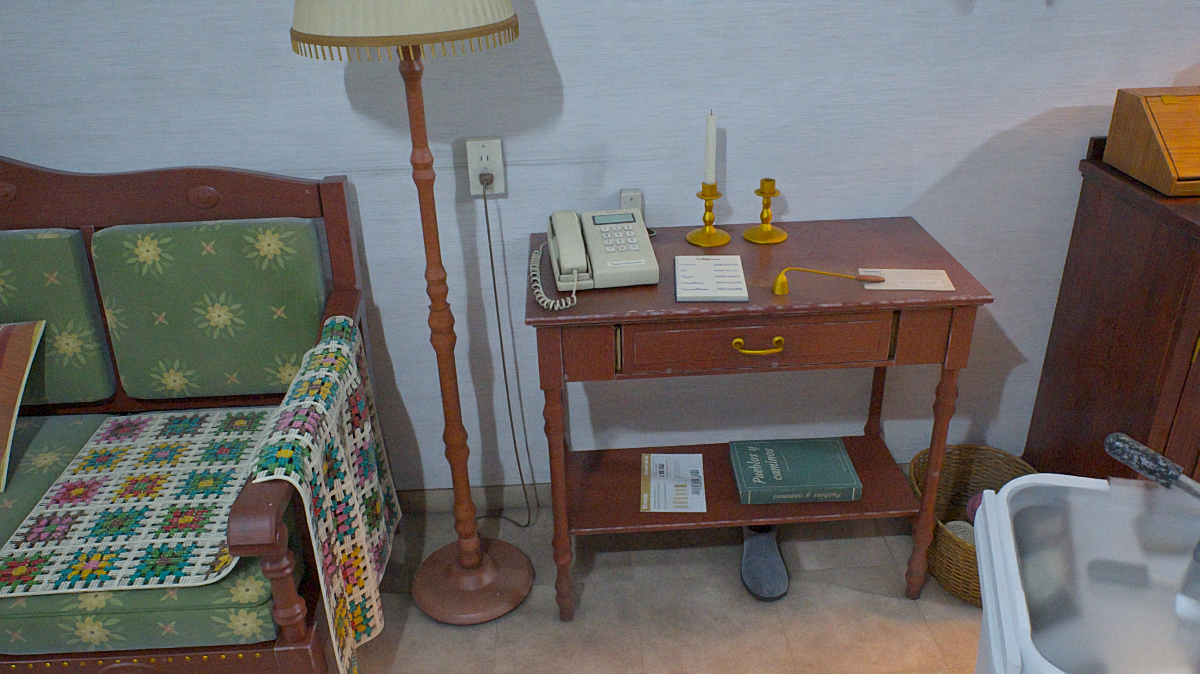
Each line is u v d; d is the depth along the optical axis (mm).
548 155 1884
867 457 2075
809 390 2174
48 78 1762
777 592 1949
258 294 1804
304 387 1572
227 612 1393
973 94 1870
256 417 1850
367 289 1999
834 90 1852
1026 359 2166
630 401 2163
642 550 2124
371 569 1689
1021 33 1818
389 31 1328
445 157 1874
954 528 2032
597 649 1856
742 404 2183
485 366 2100
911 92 1862
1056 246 2036
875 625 1891
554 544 1836
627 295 1642
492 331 2061
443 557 2073
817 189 1947
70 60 1749
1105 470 1910
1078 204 1966
